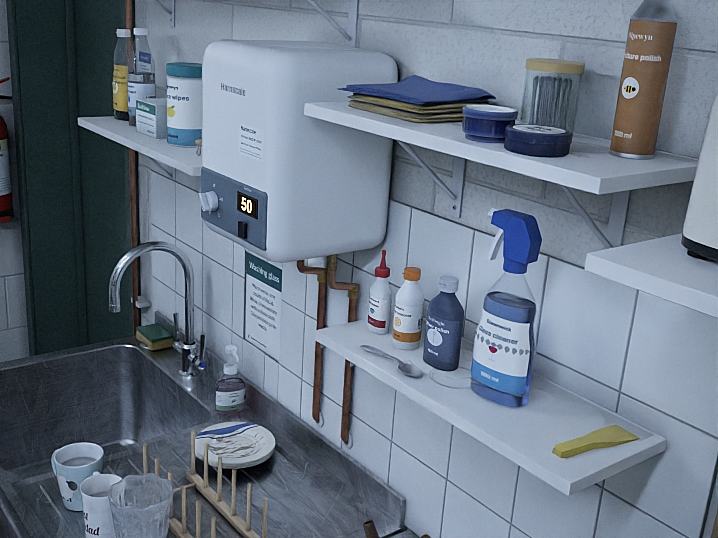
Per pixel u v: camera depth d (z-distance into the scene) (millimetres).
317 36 1577
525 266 1105
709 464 1047
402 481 1558
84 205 3303
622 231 1101
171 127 1799
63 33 3100
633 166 930
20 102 3084
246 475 1716
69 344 3472
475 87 1277
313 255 1395
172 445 1807
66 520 1534
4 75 3118
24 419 2152
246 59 1321
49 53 3090
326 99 1310
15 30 3002
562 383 1217
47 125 3161
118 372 2280
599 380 1164
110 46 2872
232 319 2004
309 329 1737
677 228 1041
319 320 1674
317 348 1693
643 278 764
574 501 1232
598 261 801
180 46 2022
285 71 1260
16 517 1525
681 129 1018
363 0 1456
